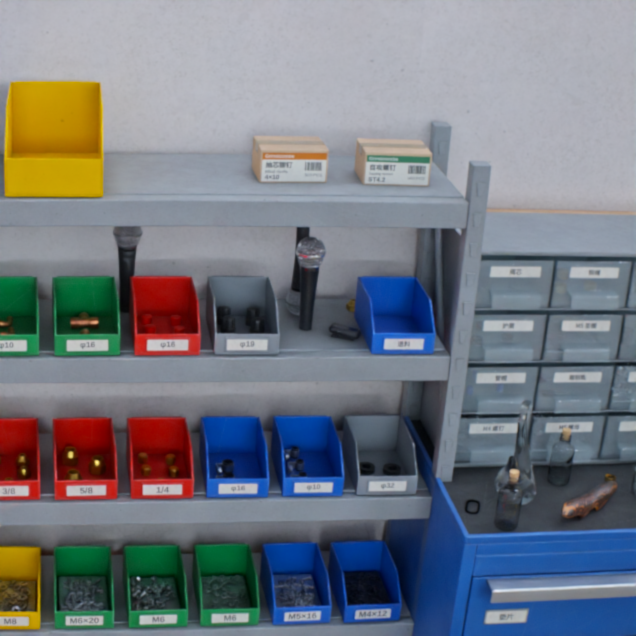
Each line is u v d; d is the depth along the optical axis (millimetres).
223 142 2379
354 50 2321
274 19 2293
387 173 2195
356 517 2370
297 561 2589
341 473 2354
